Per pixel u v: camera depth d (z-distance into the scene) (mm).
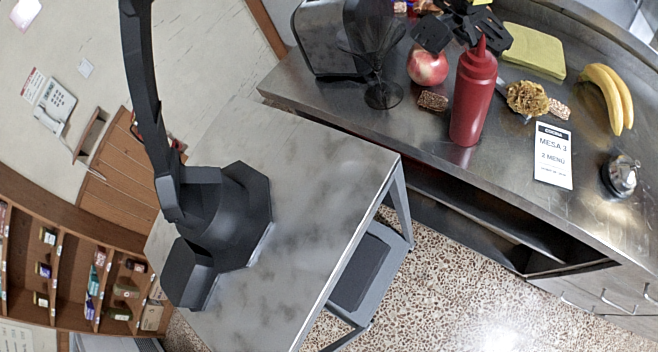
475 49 264
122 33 88
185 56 1001
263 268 349
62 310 395
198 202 306
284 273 342
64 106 389
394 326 1107
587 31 444
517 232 697
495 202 744
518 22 534
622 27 288
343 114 480
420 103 450
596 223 321
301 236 360
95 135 652
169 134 1138
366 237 973
